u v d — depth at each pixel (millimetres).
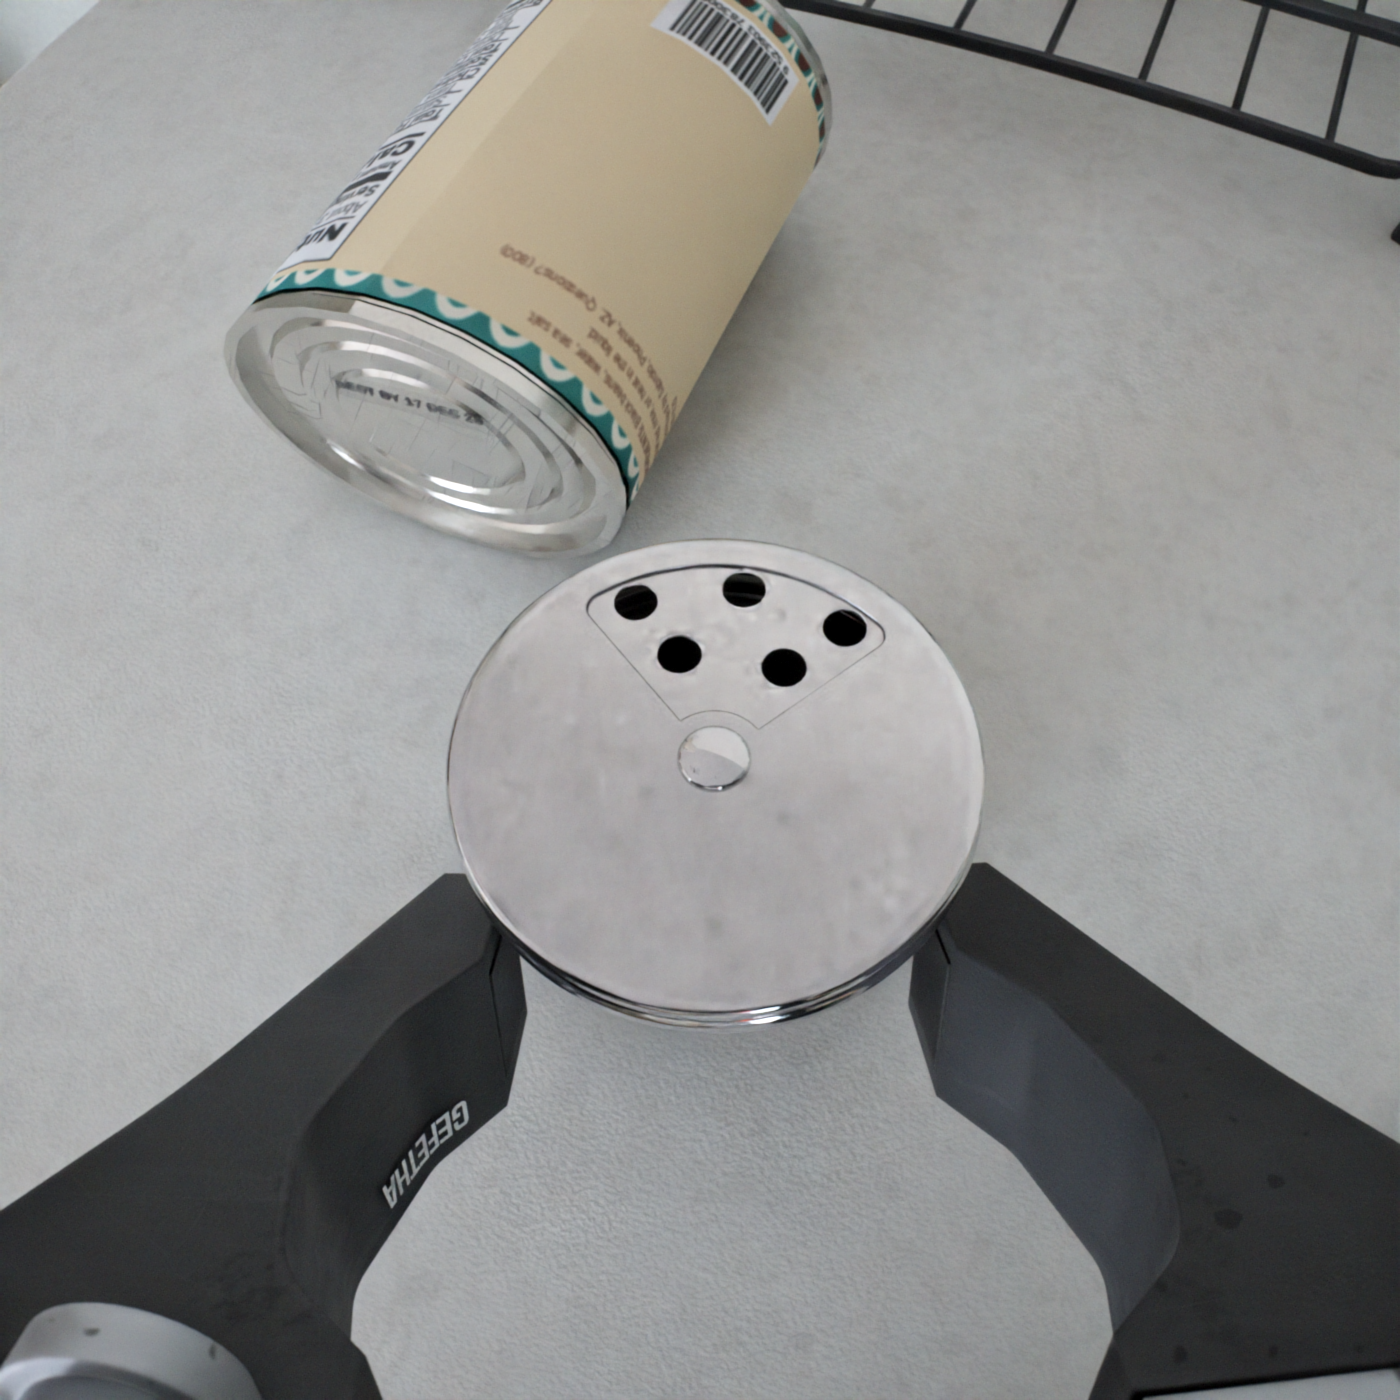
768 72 174
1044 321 226
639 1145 167
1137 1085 90
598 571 113
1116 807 185
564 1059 172
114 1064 173
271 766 193
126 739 196
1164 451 213
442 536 210
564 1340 155
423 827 188
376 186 150
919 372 221
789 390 220
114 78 276
